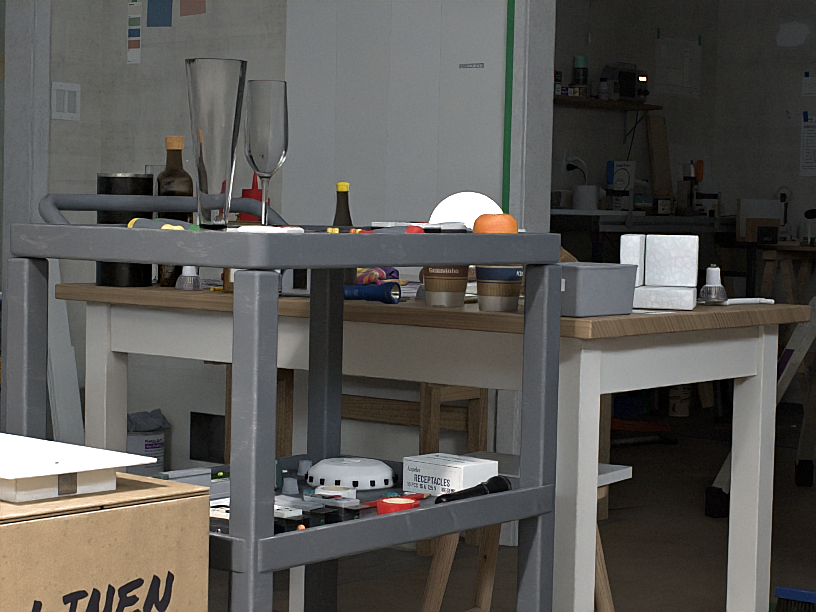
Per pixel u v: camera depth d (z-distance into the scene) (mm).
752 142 8899
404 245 2290
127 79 5808
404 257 2291
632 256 2923
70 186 5803
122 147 5830
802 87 8726
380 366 2924
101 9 5866
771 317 3053
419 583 4421
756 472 3137
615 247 8361
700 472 6401
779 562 4792
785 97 8785
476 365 2807
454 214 3417
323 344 2802
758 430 3133
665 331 2784
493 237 2438
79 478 1982
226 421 5189
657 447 7043
